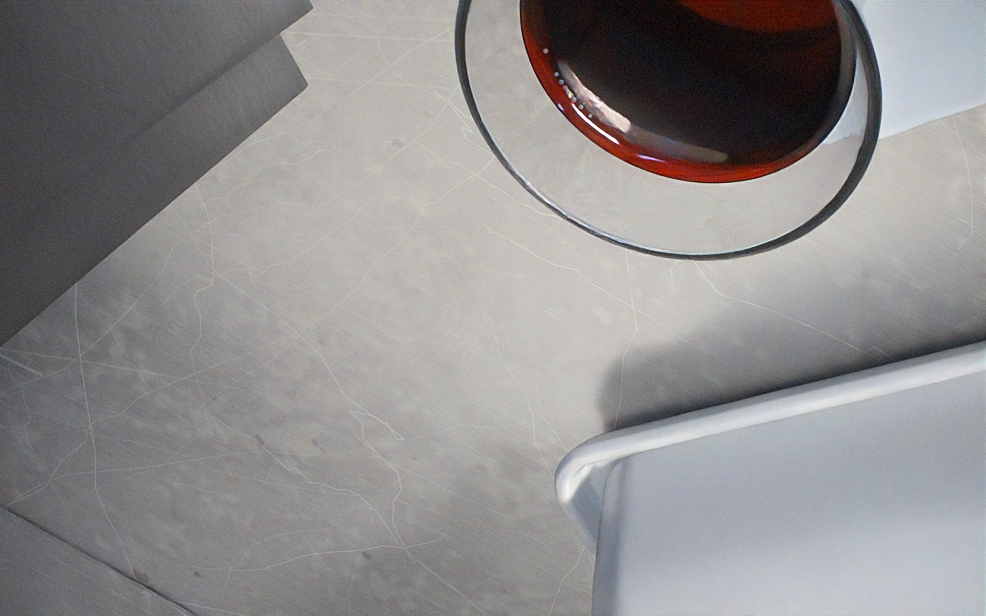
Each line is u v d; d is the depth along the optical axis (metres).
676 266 0.390
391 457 0.448
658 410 0.414
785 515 0.368
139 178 0.053
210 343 0.445
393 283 0.416
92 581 0.498
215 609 0.501
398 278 0.415
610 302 0.400
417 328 0.422
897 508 0.353
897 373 0.369
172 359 0.452
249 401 0.452
